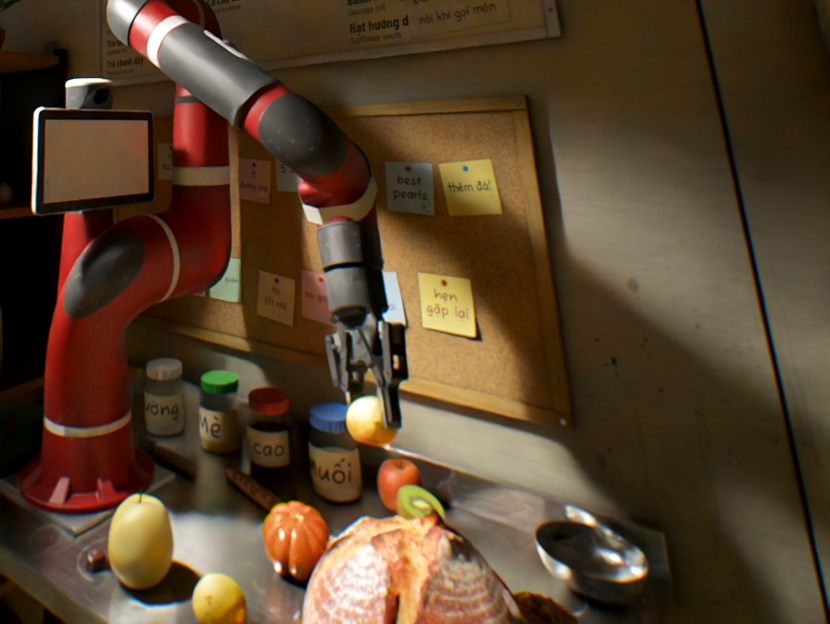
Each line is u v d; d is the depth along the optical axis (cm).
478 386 88.0
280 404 98.6
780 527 67.6
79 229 100.9
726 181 74.6
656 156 79.4
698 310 74.6
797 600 66.0
